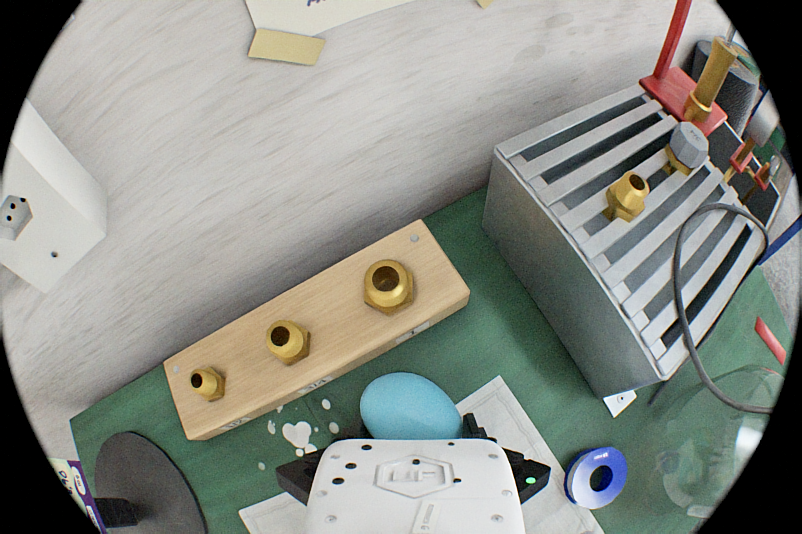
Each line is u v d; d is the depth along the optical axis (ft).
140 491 0.798
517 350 0.982
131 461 0.858
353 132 0.842
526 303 1.037
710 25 1.139
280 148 0.766
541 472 0.580
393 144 0.947
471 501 0.428
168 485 0.831
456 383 0.962
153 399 0.993
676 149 0.723
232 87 0.580
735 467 0.649
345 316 0.970
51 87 0.322
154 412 0.972
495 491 0.451
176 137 0.589
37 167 0.326
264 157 0.761
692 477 0.697
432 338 1.023
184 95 0.532
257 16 0.488
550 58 0.934
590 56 1.003
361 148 0.900
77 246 0.482
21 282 0.511
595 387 0.865
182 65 0.483
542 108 1.136
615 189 0.714
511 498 0.431
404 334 0.962
